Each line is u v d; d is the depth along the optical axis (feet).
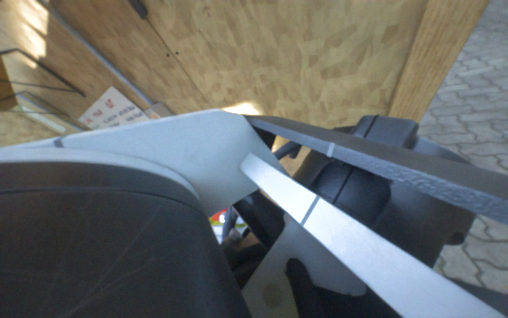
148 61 1.192
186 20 0.854
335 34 0.700
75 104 2.414
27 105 3.354
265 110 1.228
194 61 1.059
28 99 2.824
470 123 3.309
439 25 0.558
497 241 2.124
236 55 0.929
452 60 0.622
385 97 0.857
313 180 0.172
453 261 2.157
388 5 0.580
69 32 1.204
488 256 2.060
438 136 3.415
